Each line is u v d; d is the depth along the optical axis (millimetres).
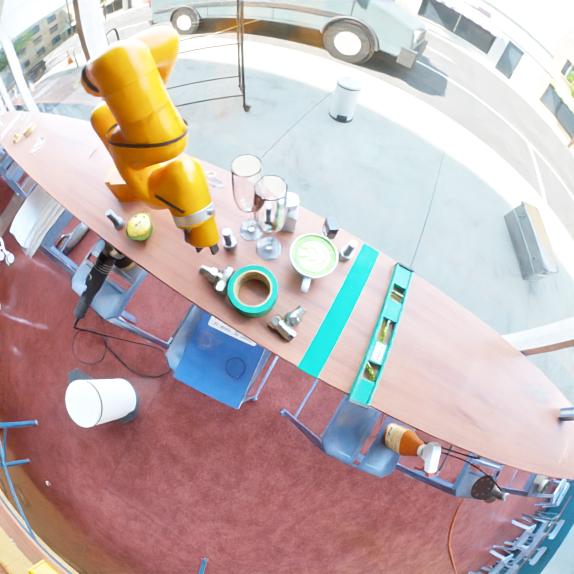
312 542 1161
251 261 553
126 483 1179
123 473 1201
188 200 356
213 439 1353
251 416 1416
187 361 755
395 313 529
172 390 1417
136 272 840
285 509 1242
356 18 1959
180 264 539
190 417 1379
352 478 1330
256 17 2448
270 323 497
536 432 465
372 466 710
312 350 508
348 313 536
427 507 1254
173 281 526
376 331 510
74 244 1589
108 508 1074
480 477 689
